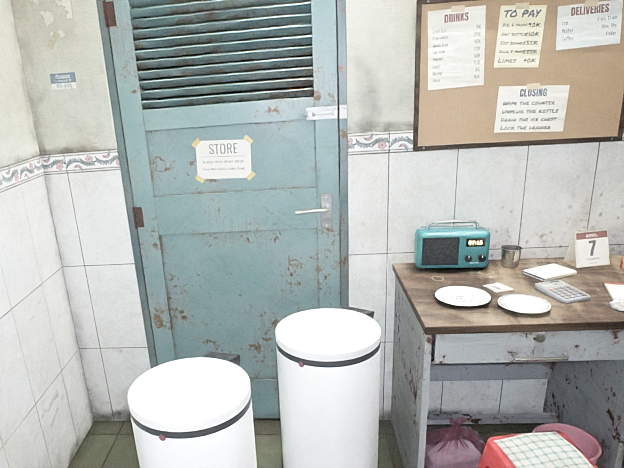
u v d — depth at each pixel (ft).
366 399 5.702
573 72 5.974
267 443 7.662
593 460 5.757
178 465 4.645
